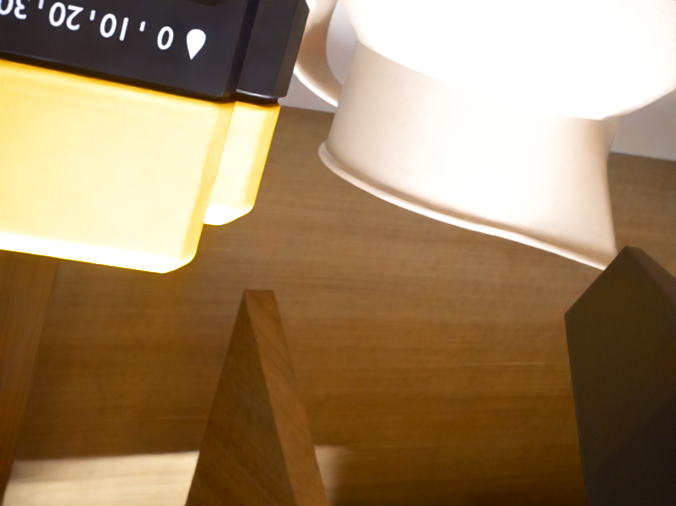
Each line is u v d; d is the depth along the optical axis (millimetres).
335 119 426
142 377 681
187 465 721
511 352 828
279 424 614
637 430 107
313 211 700
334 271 724
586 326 116
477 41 369
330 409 763
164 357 684
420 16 373
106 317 655
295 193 689
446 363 800
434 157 393
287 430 615
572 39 362
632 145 746
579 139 395
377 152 402
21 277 576
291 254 703
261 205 680
